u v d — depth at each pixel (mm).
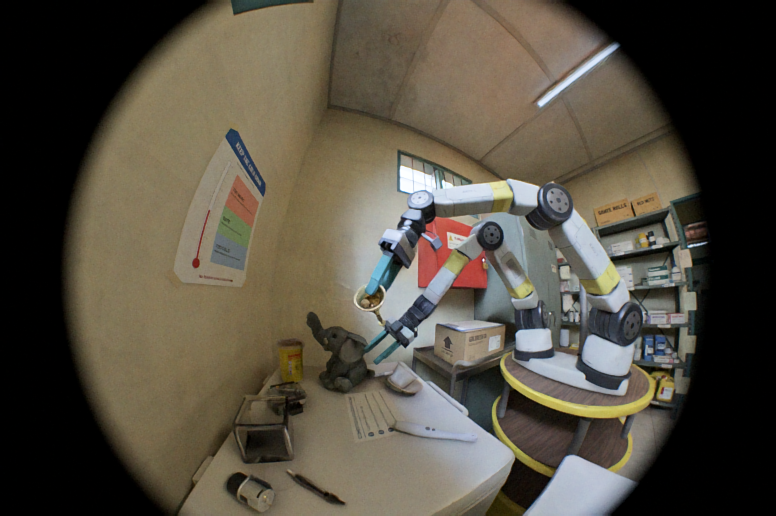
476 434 215
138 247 76
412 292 959
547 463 144
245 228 400
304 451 181
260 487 73
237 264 380
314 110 692
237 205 333
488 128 1021
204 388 190
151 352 87
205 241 232
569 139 730
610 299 165
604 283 177
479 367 580
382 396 417
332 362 476
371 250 905
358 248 881
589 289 223
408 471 162
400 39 415
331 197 861
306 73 384
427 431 248
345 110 971
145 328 85
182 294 174
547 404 215
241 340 396
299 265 762
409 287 956
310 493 101
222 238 294
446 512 83
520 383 323
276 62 196
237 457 113
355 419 304
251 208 412
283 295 715
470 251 476
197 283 217
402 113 1035
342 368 450
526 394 282
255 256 497
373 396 415
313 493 103
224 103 142
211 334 256
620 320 141
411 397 413
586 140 620
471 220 1249
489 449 179
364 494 116
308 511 72
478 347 634
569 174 1121
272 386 333
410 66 603
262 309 578
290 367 423
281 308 703
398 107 976
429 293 530
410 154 1147
